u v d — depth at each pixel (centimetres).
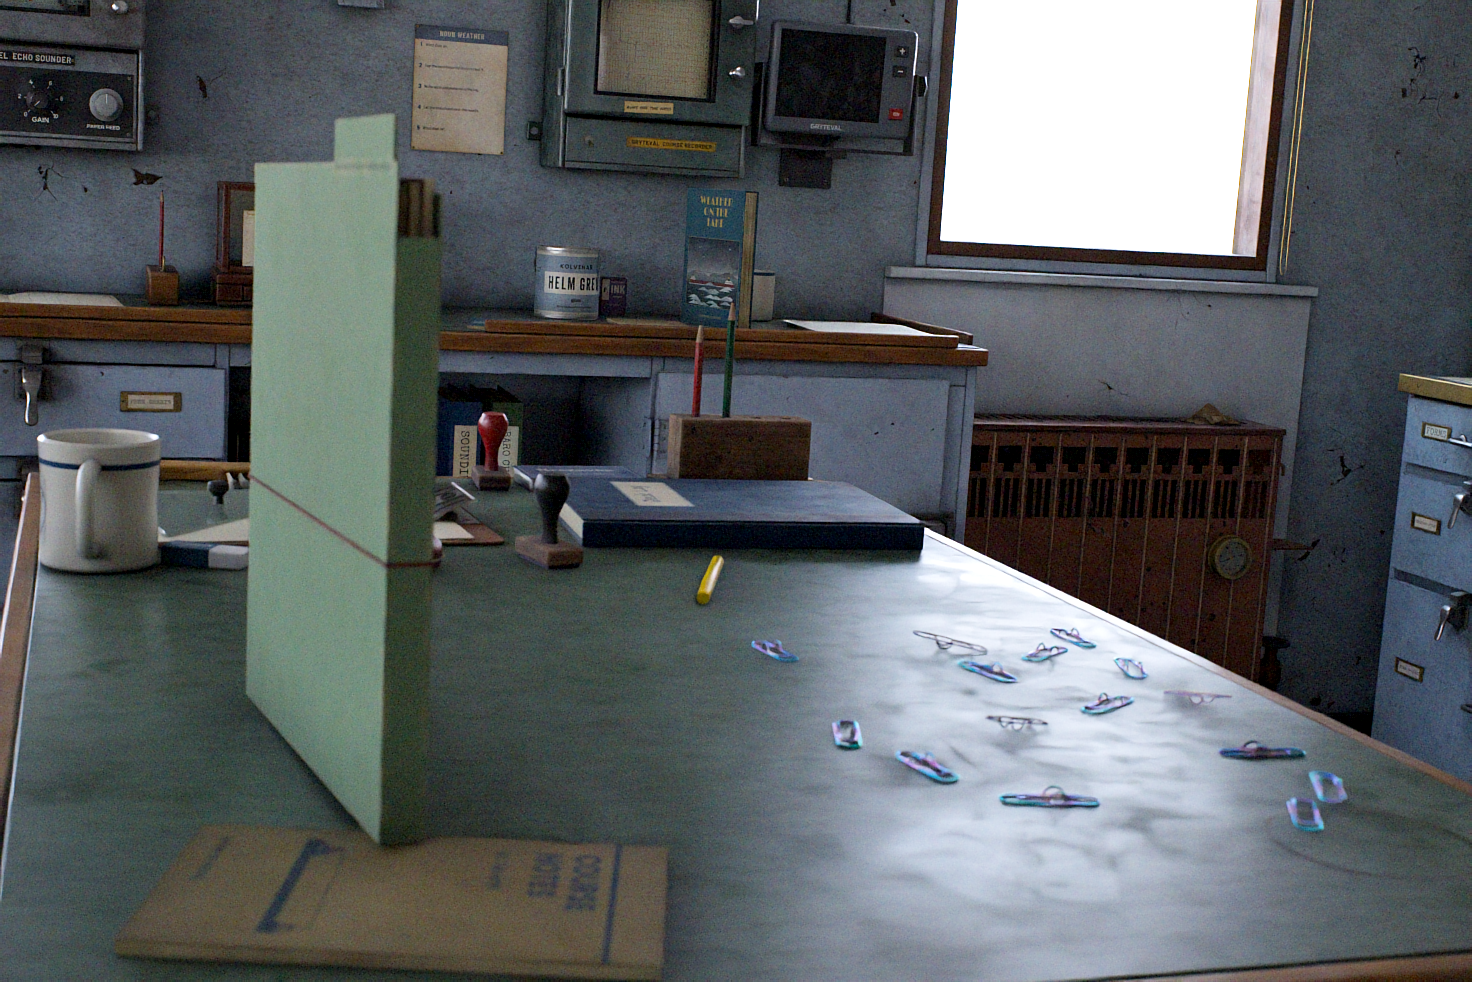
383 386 81.0
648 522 154.5
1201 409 384.1
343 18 328.6
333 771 89.3
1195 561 380.2
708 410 308.4
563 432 350.9
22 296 292.4
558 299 325.5
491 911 76.2
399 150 335.0
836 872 84.5
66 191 319.5
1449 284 405.8
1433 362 407.7
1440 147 399.7
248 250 316.9
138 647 114.8
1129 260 381.2
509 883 79.3
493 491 176.5
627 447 319.4
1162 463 390.2
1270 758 106.2
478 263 342.4
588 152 330.0
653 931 75.1
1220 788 100.1
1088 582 373.5
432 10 332.9
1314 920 82.3
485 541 151.5
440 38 333.8
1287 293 390.7
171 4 319.8
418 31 332.5
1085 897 83.4
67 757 93.7
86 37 299.1
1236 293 389.7
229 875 78.3
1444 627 358.8
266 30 325.1
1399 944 80.2
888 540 159.9
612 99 327.4
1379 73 392.4
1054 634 132.7
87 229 321.5
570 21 323.2
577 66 324.7
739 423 183.9
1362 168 394.8
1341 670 413.2
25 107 300.2
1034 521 367.8
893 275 363.8
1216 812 96.1
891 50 341.7
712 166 337.1
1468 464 353.0
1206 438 376.4
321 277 90.2
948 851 88.1
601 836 87.3
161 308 279.5
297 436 94.9
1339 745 109.6
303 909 75.2
